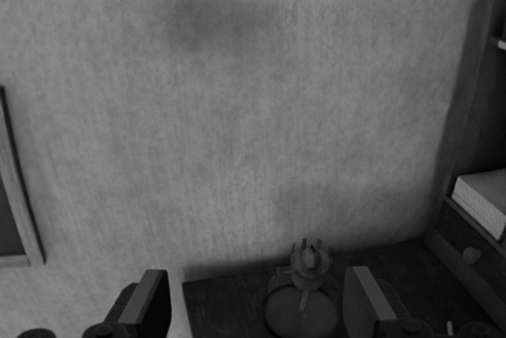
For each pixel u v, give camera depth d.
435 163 0.627
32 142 0.417
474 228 0.534
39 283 0.516
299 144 0.528
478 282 0.523
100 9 0.371
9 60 0.363
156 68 0.422
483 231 0.512
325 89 0.498
